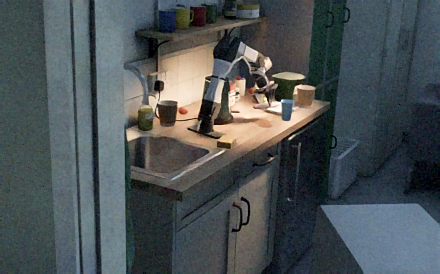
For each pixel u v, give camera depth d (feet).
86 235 4.364
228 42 9.354
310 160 11.037
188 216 7.680
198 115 9.282
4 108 4.376
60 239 4.364
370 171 15.926
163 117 9.495
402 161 17.247
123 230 4.759
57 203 4.282
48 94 4.051
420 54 18.058
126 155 5.145
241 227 8.854
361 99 15.538
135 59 9.266
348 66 15.482
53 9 3.838
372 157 15.789
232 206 8.777
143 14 9.231
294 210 10.779
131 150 8.911
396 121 17.625
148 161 9.153
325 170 13.823
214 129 9.526
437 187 15.502
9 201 4.617
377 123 15.535
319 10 11.587
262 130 9.577
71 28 3.870
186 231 7.708
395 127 17.659
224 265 8.980
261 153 9.410
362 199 14.589
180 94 10.535
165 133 9.236
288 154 10.019
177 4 9.833
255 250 9.939
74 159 4.127
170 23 9.079
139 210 7.578
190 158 8.785
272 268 10.740
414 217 7.009
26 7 4.018
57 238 4.377
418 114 14.293
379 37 14.911
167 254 7.537
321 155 11.548
